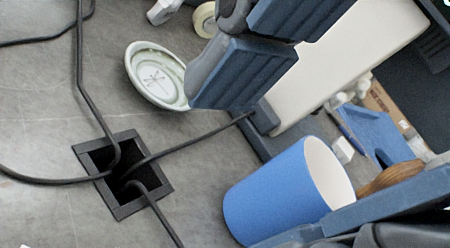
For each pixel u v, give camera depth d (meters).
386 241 0.059
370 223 0.061
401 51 0.508
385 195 0.059
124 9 0.489
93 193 0.306
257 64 0.102
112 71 0.405
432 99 0.504
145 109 0.407
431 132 0.523
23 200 0.265
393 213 0.058
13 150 0.280
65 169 0.301
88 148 0.324
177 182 0.378
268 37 0.101
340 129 0.781
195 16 0.569
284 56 0.103
